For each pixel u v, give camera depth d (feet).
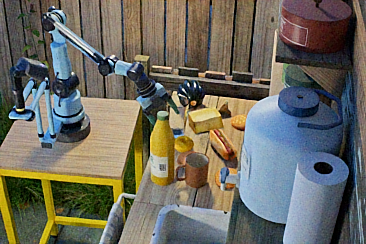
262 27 10.188
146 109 6.372
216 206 6.016
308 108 4.098
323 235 4.027
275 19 10.056
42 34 11.068
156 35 10.653
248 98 7.846
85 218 9.823
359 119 3.916
